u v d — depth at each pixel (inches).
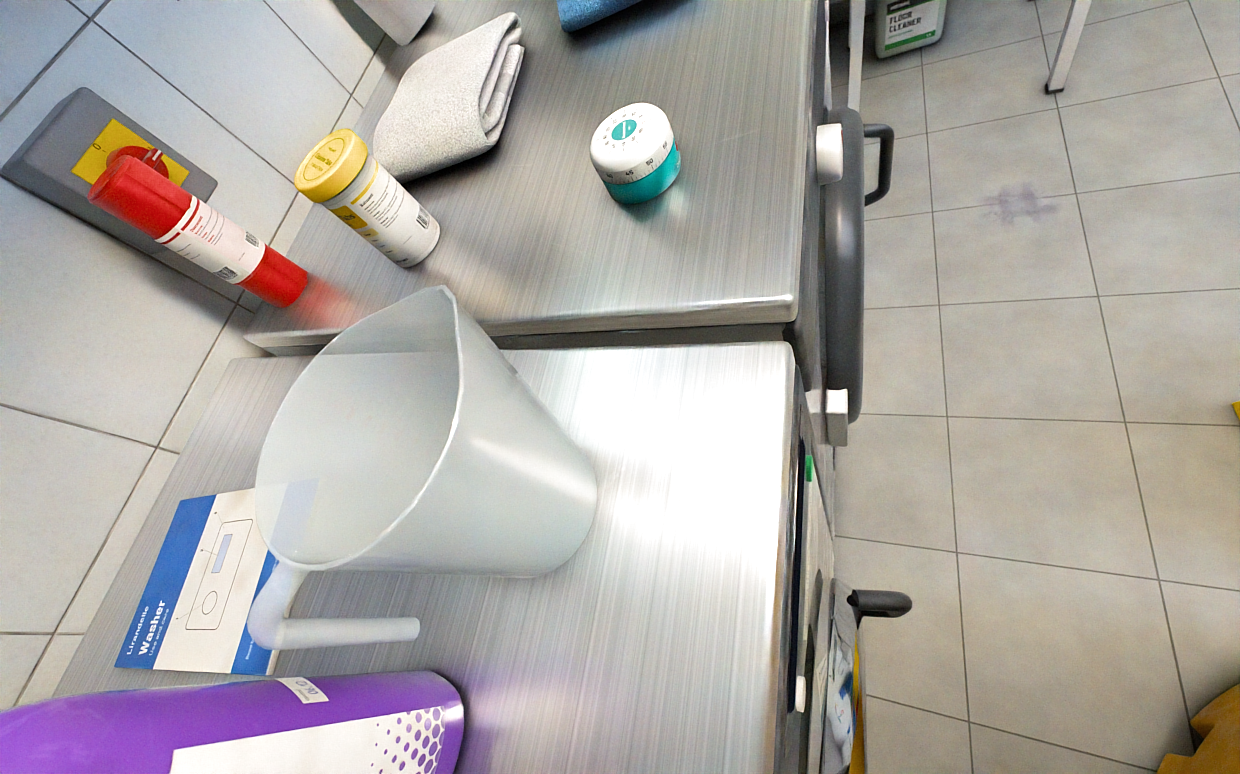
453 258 19.40
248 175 26.47
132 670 17.10
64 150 18.48
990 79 57.38
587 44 22.01
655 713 9.85
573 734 10.32
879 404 47.54
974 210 51.64
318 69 29.90
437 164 21.85
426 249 20.00
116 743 6.16
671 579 10.80
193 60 24.25
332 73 30.70
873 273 53.40
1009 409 42.90
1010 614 37.34
